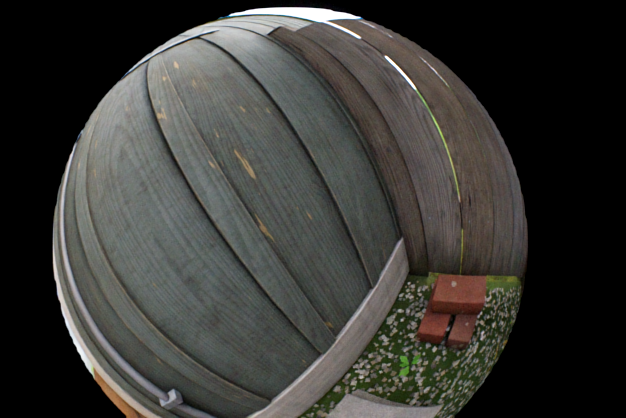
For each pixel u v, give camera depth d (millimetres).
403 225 496
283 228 288
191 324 211
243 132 240
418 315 431
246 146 246
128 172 148
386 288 470
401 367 329
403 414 145
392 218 487
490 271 236
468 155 180
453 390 97
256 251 255
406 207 450
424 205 384
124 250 156
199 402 196
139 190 165
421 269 528
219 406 218
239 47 187
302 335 317
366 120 361
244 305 255
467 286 268
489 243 223
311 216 317
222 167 229
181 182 199
